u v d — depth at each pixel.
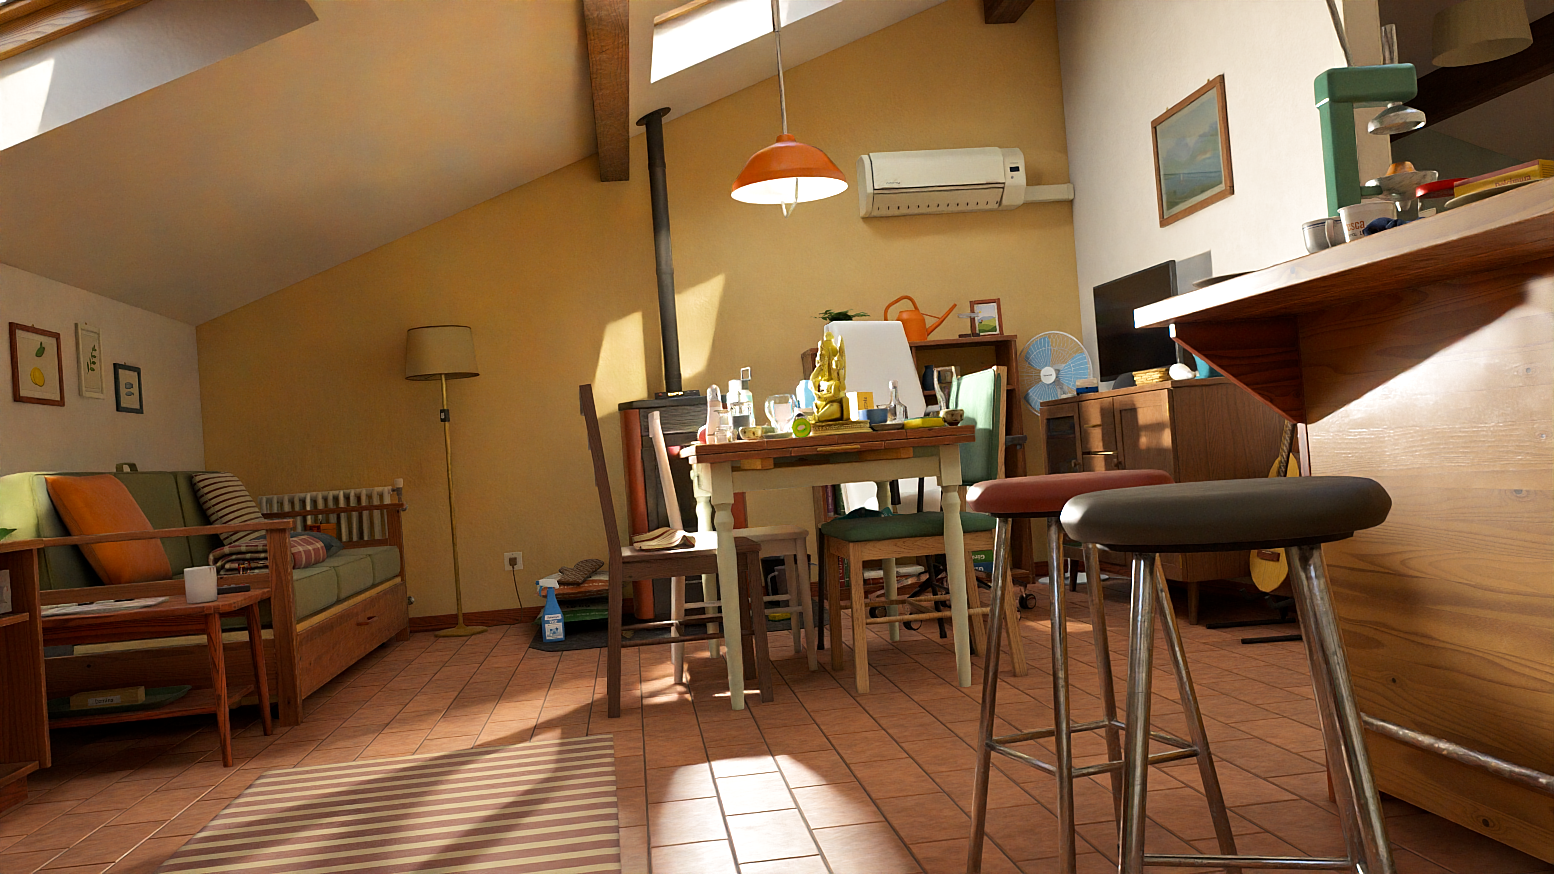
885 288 6.192
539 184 6.005
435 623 5.884
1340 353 2.112
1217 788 1.775
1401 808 2.178
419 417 5.911
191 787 3.051
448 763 3.070
